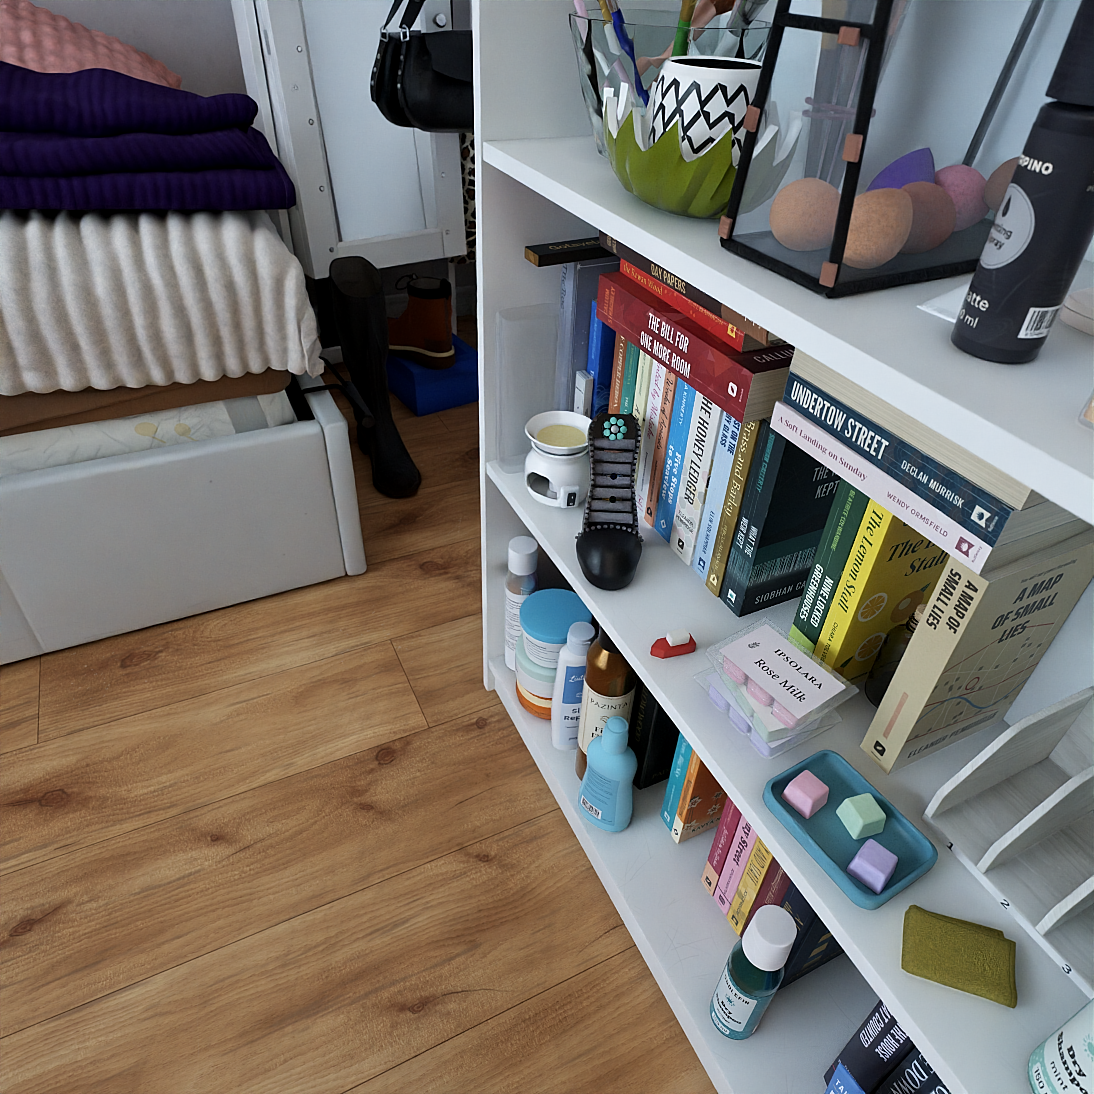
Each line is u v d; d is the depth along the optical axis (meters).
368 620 1.289
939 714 0.568
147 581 1.192
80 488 1.065
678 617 0.723
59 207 0.940
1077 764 0.583
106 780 1.032
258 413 1.171
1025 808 0.567
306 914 0.904
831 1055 0.747
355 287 1.550
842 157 0.387
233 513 1.191
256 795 1.023
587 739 0.918
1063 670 0.584
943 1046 0.448
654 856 0.901
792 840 0.548
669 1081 0.786
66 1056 0.782
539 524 0.828
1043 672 0.599
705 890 0.871
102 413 1.066
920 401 0.347
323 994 0.837
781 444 0.612
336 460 1.213
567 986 0.853
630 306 0.713
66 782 1.027
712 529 0.732
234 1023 0.811
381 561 1.410
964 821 0.556
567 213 0.784
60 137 0.978
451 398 1.854
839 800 0.569
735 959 0.693
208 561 1.220
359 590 1.346
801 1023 0.768
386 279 2.142
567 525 0.829
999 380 0.352
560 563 0.786
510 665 1.109
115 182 0.946
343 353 1.560
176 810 1.002
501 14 0.653
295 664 1.206
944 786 0.542
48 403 1.023
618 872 0.884
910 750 0.585
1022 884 0.520
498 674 1.112
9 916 0.888
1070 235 0.327
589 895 0.935
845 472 0.553
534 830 1.000
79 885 0.920
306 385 1.274
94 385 1.005
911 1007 0.464
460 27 1.865
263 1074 0.777
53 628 1.168
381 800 1.025
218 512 1.179
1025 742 0.551
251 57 1.425
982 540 0.465
